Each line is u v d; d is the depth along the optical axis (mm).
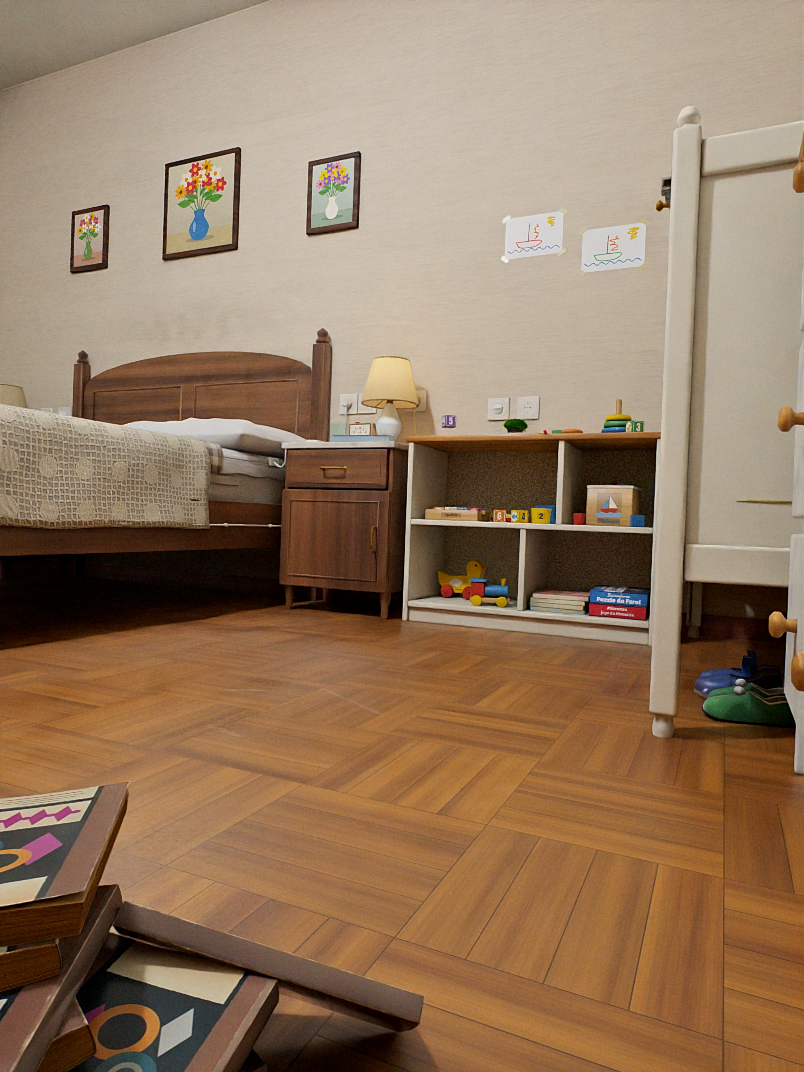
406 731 1117
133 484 1942
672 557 1127
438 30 2690
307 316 2930
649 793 893
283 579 2510
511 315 2563
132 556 3331
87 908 335
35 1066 270
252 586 3029
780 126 1074
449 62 2670
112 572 3373
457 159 2655
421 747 1041
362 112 2826
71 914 318
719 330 1116
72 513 1757
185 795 831
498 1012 481
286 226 2976
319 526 2449
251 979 378
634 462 2360
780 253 1081
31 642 1735
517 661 1728
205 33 3165
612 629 2089
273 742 1038
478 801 846
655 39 2360
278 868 667
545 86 2516
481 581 2288
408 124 2741
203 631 1993
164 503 2036
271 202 3009
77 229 3472
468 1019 473
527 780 922
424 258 2709
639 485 2353
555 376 2494
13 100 3701
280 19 2995
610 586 2284
